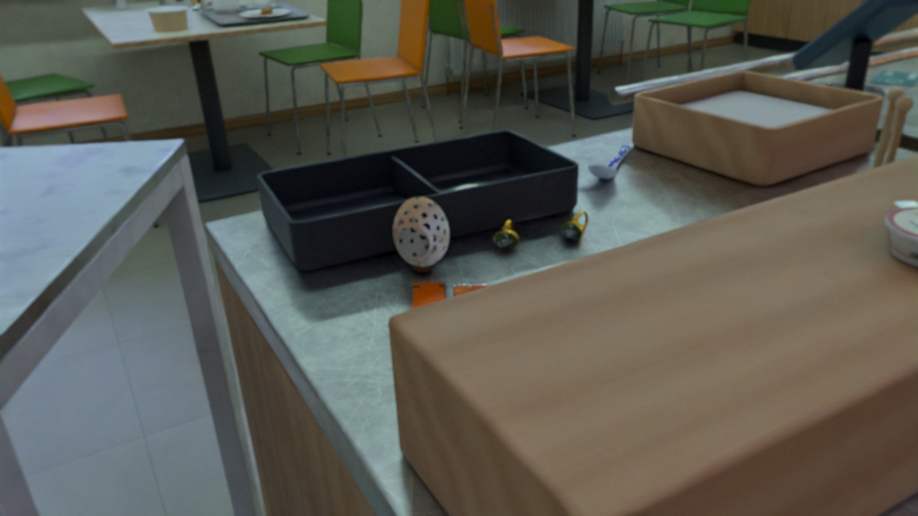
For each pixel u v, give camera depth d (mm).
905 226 384
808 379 301
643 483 252
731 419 280
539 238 636
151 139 4089
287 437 580
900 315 342
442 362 322
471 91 4920
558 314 354
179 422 1870
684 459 262
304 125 4322
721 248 412
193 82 4094
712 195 709
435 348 332
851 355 315
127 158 774
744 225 439
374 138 4034
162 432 1838
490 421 286
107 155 786
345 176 719
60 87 3309
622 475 256
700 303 359
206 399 1953
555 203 671
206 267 881
